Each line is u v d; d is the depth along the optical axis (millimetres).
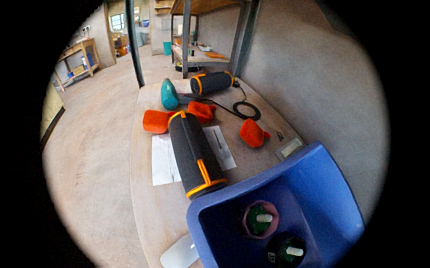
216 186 185
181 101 426
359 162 194
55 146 325
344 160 258
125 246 219
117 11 1732
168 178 261
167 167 279
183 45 533
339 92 235
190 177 191
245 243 180
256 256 157
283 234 174
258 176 120
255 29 469
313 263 115
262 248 170
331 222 134
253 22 429
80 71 970
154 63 1443
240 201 245
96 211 259
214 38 913
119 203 323
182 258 134
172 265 121
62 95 771
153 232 171
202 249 67
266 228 183
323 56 238
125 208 319
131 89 869
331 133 306
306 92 372
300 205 235
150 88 524
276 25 346
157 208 209
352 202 97
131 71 1206
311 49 269
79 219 191
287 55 385
